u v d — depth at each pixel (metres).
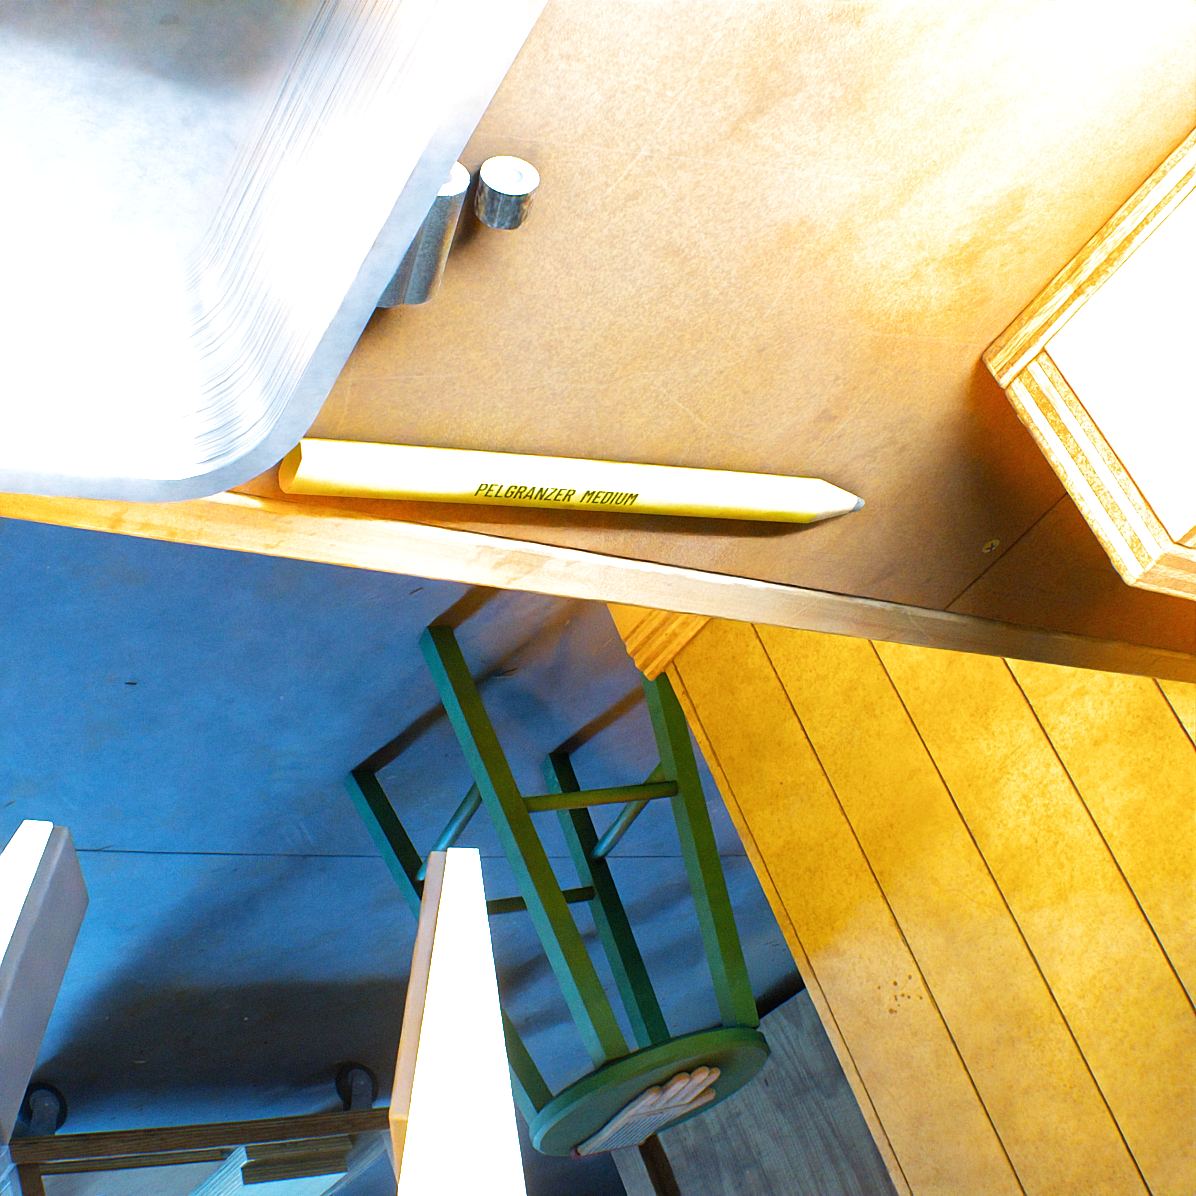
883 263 0.358
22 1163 2.622
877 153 0.328
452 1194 0.128
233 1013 2.866
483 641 2.164
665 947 3.390
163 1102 3.110
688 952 3.471
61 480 0.257
